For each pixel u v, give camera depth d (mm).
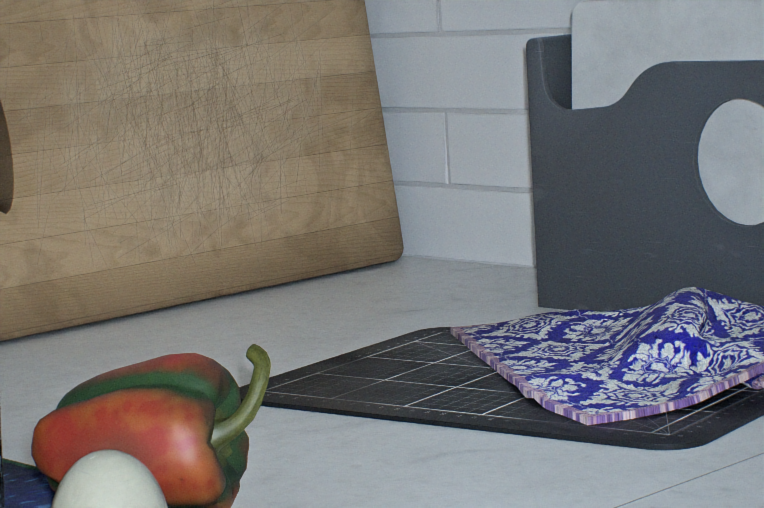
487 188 1506
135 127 1380
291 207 1474
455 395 1043
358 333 1257
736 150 1203
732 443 917
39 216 1319
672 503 823
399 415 1004
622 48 1260
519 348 1139
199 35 1426
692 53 1221
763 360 1005
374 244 1530
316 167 1495
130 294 1366
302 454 947
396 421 1004
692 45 1221
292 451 954
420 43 1535
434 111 1537
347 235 1511
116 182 1365
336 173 1509
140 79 1387
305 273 1479
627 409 968
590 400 992
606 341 1137
